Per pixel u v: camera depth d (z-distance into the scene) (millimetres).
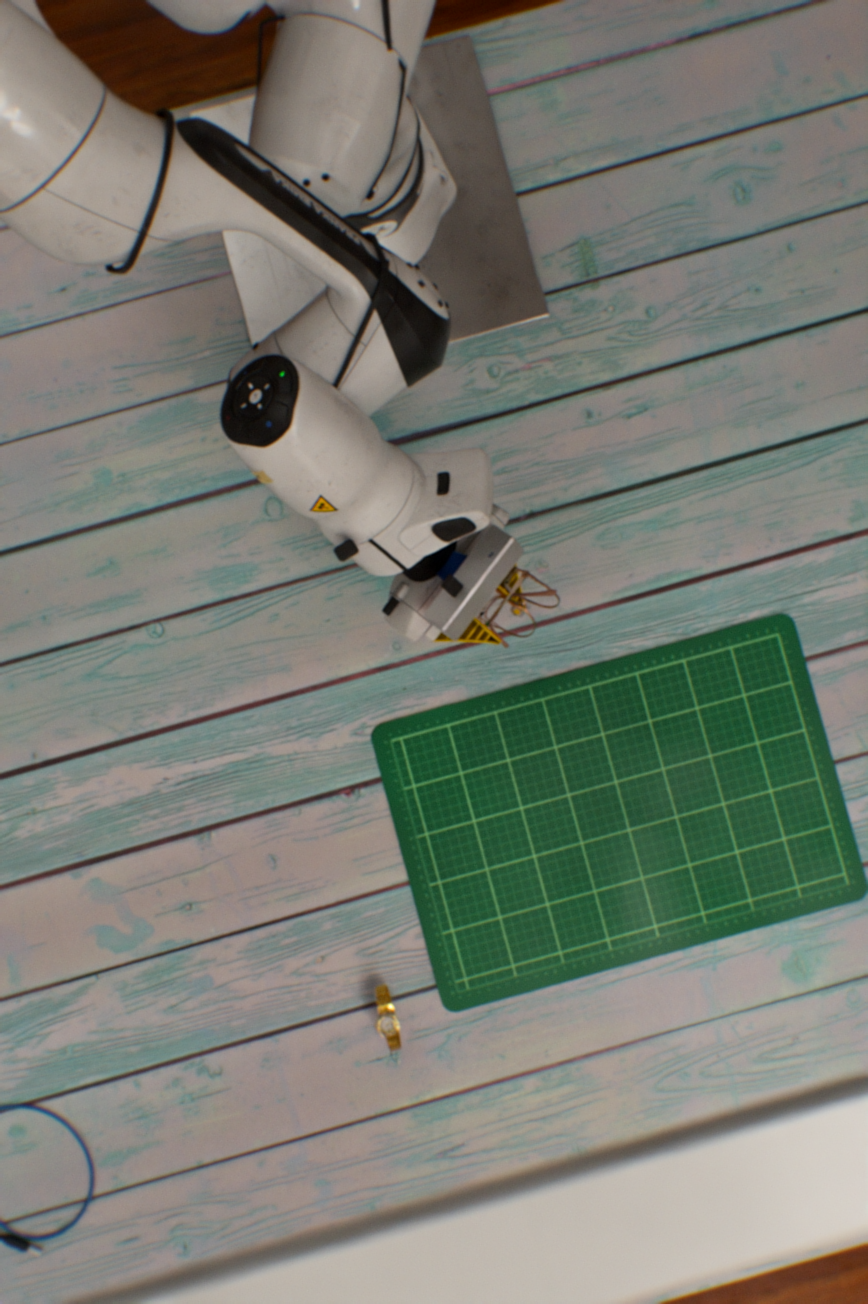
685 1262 360
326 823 1374
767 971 1368
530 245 1397
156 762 1377
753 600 1383
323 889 1371
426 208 1331
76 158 836
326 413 933
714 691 1377
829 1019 1366
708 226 1398
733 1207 361
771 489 1387
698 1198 361
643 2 1408
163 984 1368
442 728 1375
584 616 1382
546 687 1377
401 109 1056
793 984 1367
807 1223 360
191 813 1374
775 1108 368
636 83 1404
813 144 1401
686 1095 1363
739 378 1392
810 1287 2150
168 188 873
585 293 1395
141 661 1381
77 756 1377
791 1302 2149
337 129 1005
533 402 1391
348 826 1374
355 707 1379
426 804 1372
